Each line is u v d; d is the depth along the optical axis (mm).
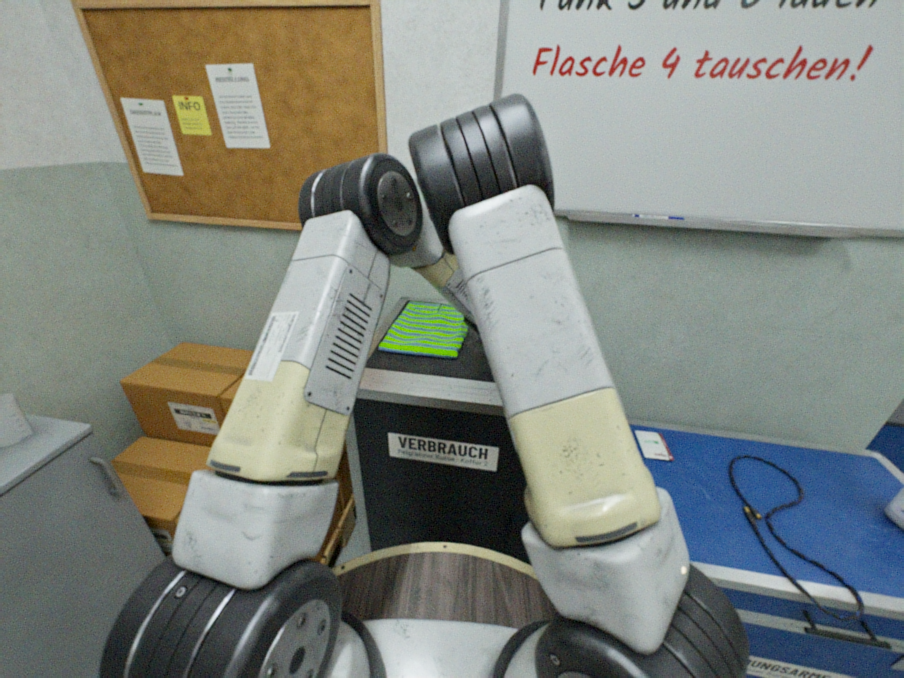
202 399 1288
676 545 266
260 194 1243
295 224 1264
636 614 231
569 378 259
